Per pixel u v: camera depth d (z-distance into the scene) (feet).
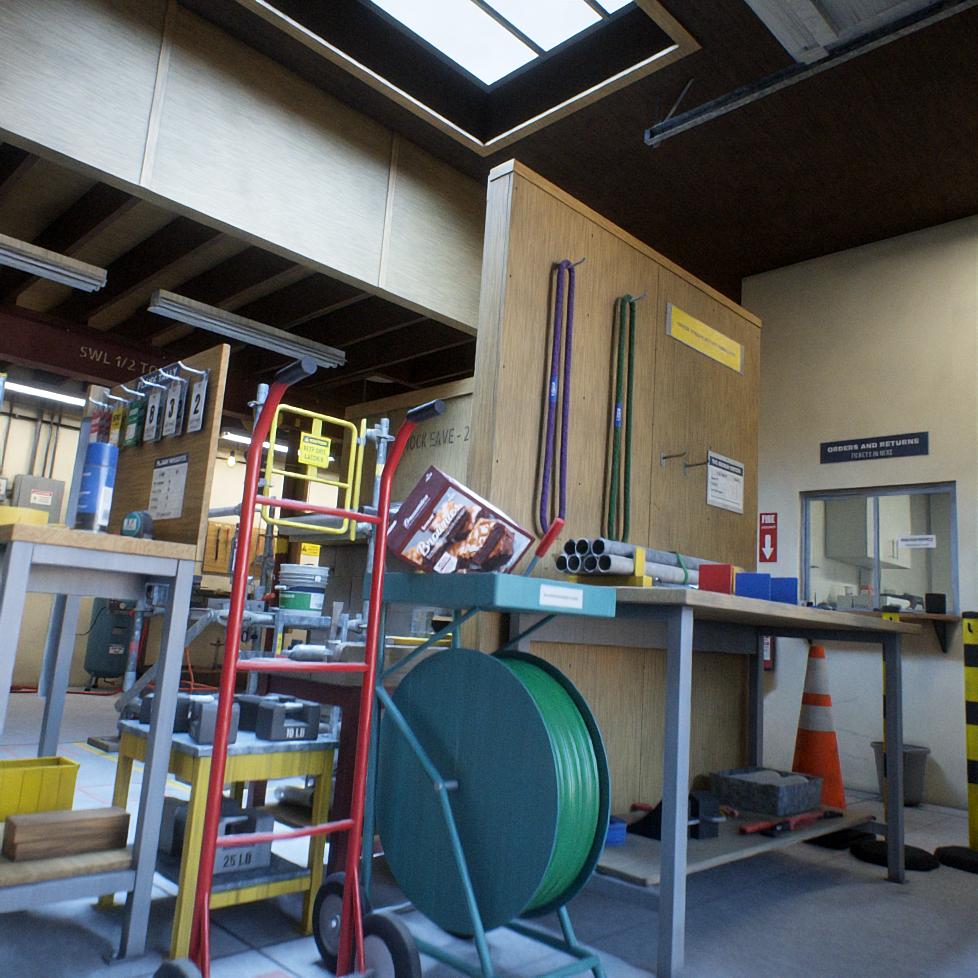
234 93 12.090
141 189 11.073
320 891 6.034
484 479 7.896
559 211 8.874
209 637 26.641
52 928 6.258
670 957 6.028
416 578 5.898
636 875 6.445
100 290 15.909
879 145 13.645
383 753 6.406
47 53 10.268
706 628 10.003
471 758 5.737
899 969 6.648
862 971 6.550
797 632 10.528
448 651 6.086
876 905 8.313
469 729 5.798
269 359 19.029
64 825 5.932
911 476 15.553
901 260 16.386
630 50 12.278
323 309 15.131
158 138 11.214
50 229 14.257
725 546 10.874
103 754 13.501
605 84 12.532
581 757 5.523
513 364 8.173
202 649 26.445
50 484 23.199
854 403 16.562
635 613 6.781
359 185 13.619
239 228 12.000
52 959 5.722
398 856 6.088
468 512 5.817
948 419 15.264
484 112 14.464
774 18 10.155
